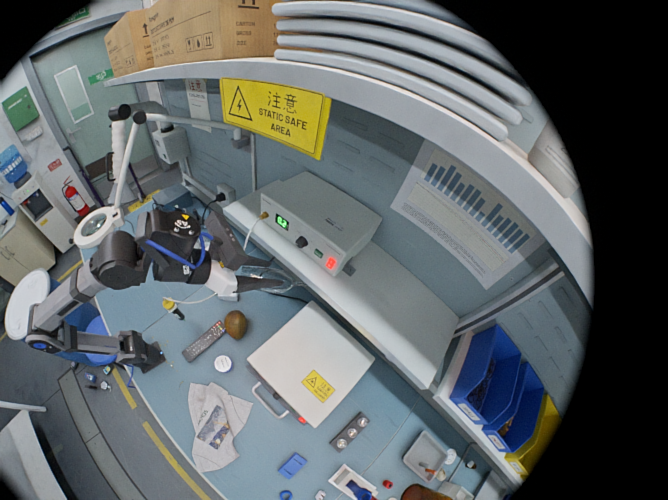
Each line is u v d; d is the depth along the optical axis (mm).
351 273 401
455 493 293
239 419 554
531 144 98
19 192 1082
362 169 354
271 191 408
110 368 1280
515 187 57
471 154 69
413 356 316
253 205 499
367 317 356
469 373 260
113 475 886
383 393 582
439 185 254
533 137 90
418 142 238
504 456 173
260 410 571
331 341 508
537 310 180
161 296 760
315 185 422
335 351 495
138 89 1534
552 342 157
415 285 389
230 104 180
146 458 998
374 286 388
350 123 303
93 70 1083
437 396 278
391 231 391
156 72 219
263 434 533
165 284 786
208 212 987
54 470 778
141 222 244
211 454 492
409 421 523
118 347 470
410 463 442
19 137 919
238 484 449
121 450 1001
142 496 839
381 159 310
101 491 794
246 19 126
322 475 460
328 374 467
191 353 640
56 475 758
